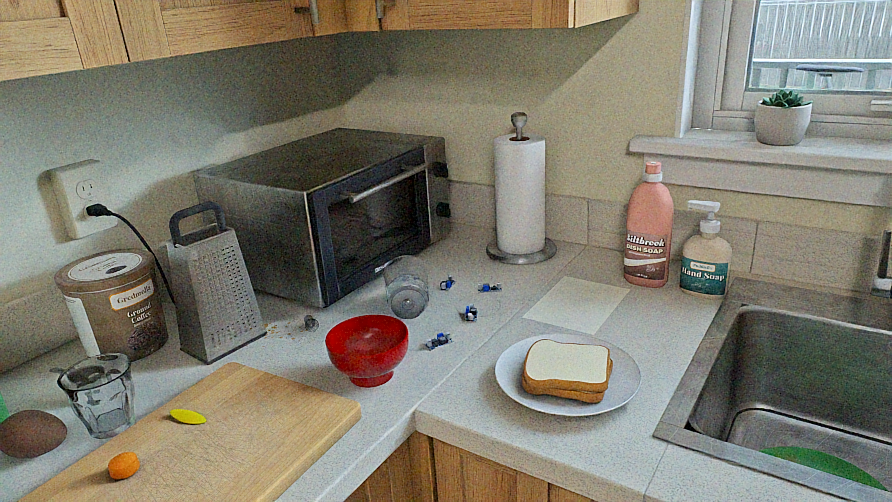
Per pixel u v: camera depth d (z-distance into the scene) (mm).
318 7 1062
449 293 1188
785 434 1064
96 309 973
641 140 1188
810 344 1044
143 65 1154
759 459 748
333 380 951
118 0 794
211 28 906
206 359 1009
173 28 859
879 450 1018
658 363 943
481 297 1166
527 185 1244
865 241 1071
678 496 709
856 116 1099
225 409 865
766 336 1077
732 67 1181
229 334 1096
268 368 991
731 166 1147
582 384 849
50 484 755
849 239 1083
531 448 791
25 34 717
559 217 1365
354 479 789
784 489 710
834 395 1049
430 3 1024
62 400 948
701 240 1085
